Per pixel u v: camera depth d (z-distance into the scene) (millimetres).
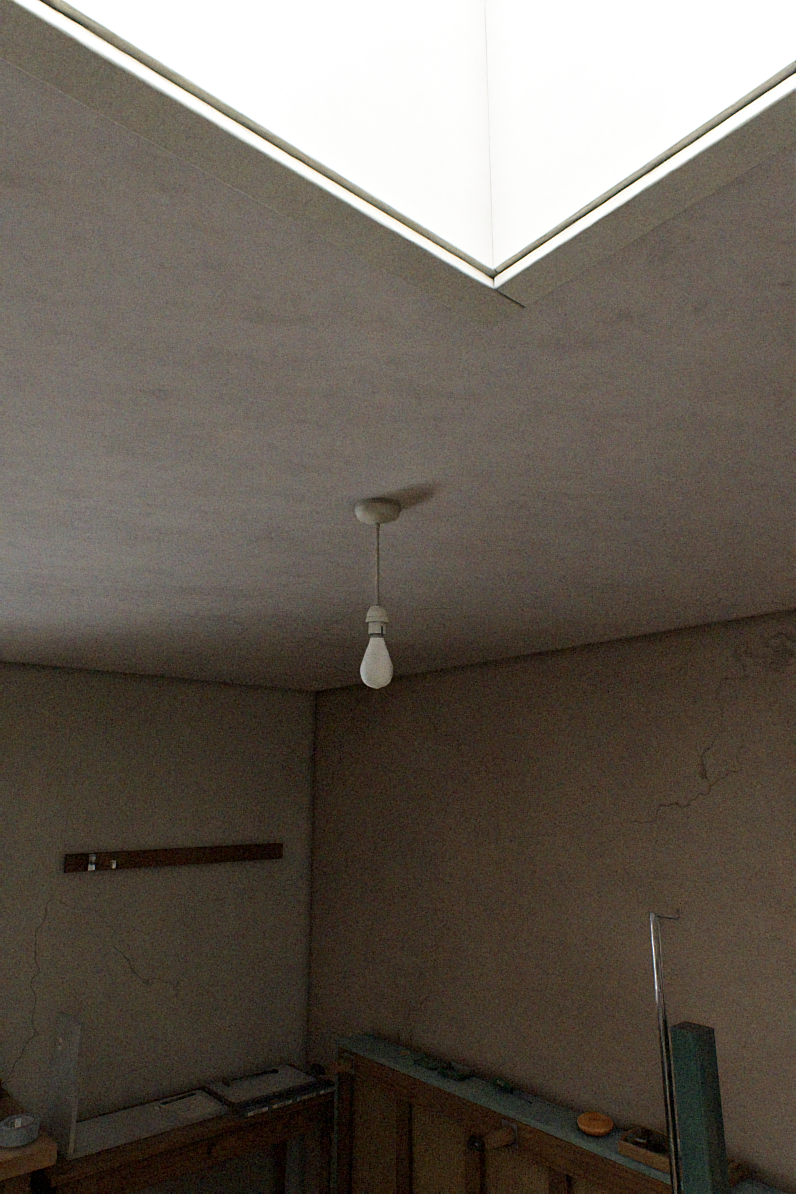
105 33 542
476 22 843
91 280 795
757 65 586
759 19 591
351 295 818
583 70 726
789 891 2122
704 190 660
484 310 820
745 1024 2158
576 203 707
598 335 890
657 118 651
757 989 2148
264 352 923
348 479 1297
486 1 858
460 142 785
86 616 2303
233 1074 3385
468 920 2985
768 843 2182
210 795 3545
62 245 745
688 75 633
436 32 792
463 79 808
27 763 3075
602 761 2633
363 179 681
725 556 1725
